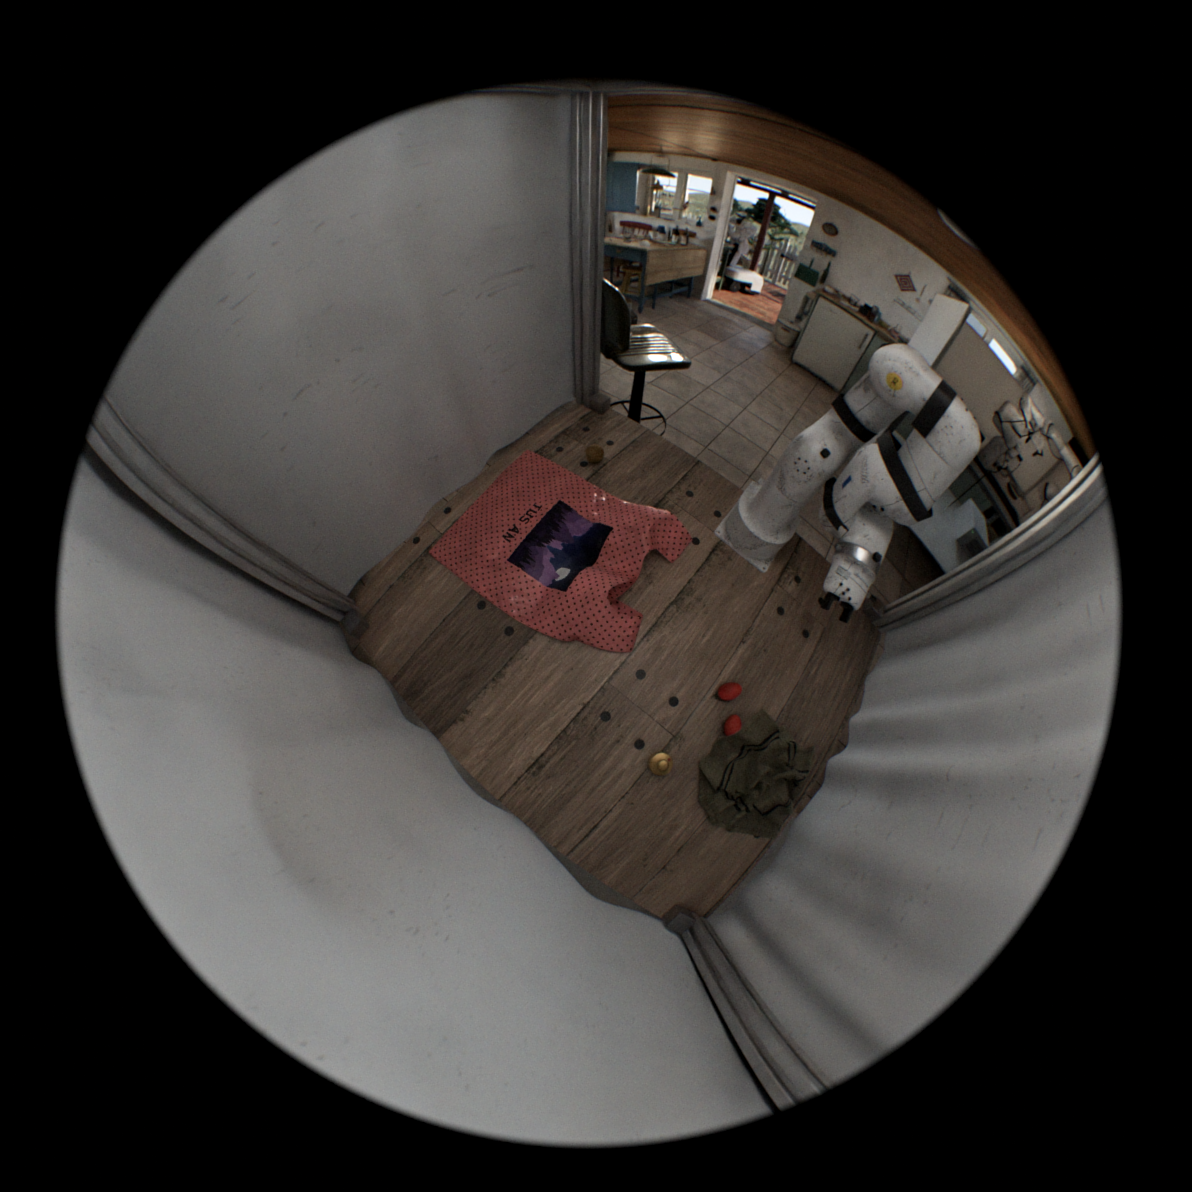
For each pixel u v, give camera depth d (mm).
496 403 568
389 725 423
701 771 486
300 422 275
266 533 333
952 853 125
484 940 173
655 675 536
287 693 258
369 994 58
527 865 351
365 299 219
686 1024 138
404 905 156
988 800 118
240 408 183
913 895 134
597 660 543
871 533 345
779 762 470
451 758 681
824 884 283
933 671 339
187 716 98
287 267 94
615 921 360
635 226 1922
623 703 522
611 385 1861
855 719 487
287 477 314
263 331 137
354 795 234
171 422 95
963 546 1298
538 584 578
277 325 148
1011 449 503
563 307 477
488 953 161
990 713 180
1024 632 153
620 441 688
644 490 646
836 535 390
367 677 470
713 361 2024
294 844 127
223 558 263
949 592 352
